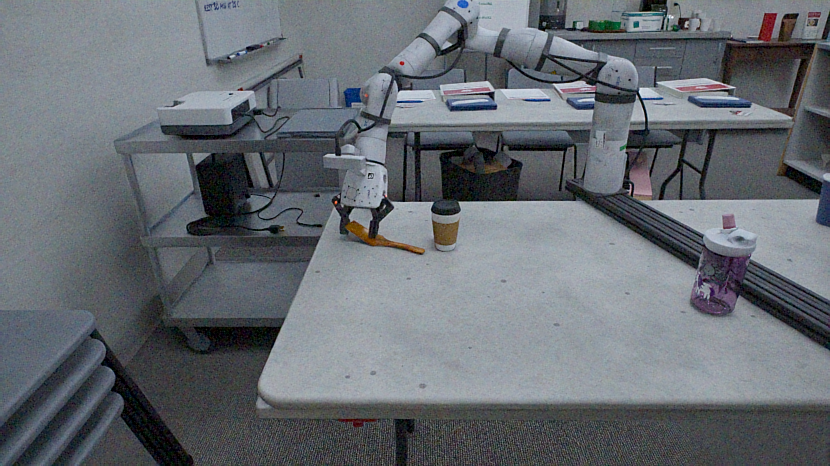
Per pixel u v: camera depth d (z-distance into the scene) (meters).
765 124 2.212
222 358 1.978
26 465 0.804
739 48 4.288
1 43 1.406
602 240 1.192
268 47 3.460
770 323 0.895
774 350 0.830
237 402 1.767
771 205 1.359
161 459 1.160
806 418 0.747
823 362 0.802
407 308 0.954
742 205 1.362
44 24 1.563
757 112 2.305
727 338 0.859
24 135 1.484
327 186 2.755
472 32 1.322
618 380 0.773
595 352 0.832
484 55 4.703
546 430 1.635
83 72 1.738
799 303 0.895
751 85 4.766
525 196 3.426
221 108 1.630
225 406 1.751
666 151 4.275
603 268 1.075
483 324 0.906
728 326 0.889
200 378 1.878
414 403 0.746
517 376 0.785
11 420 0.802
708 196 3.375
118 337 1.925
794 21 4.279
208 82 2.718
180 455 1.158
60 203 1.627
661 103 2.495
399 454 1.125
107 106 1.866
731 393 0.745
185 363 1.955
